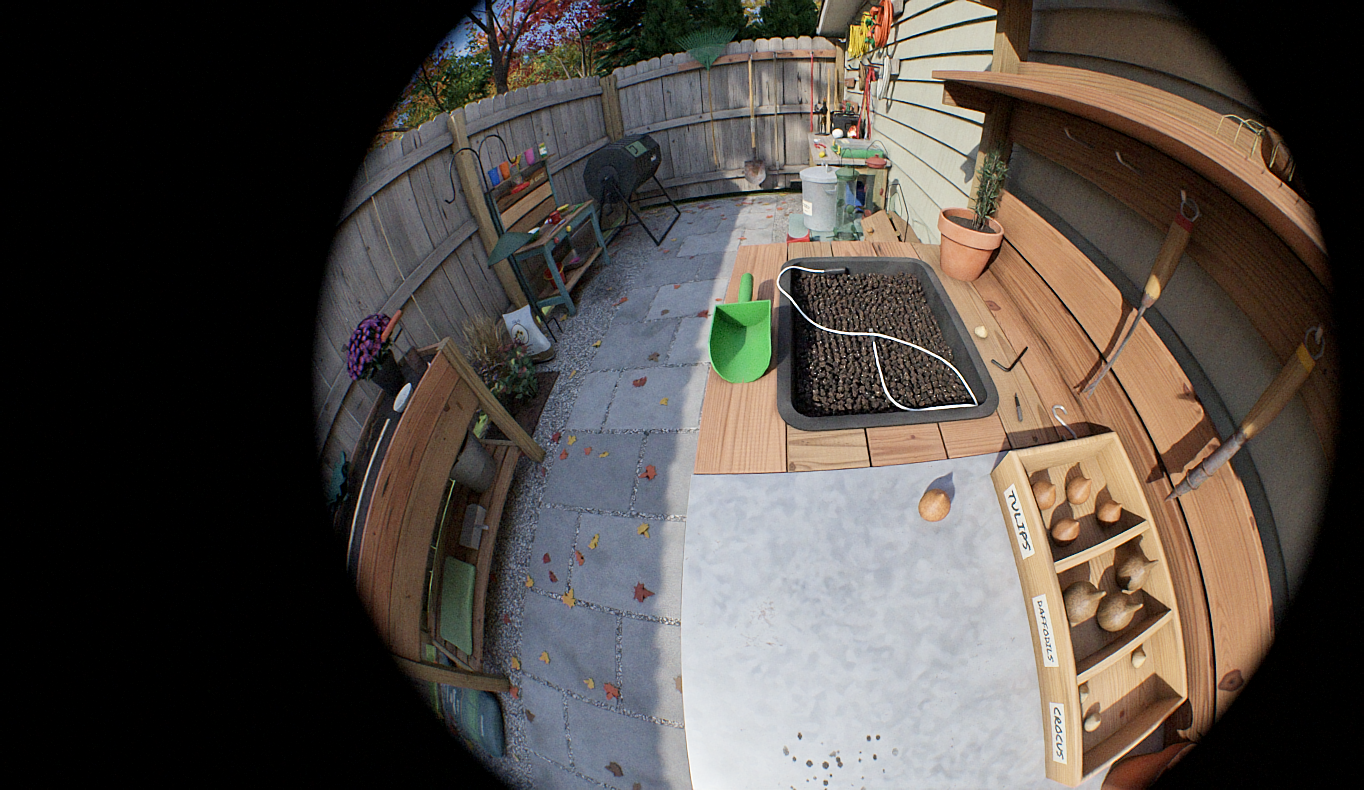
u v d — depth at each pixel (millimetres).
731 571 316
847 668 252
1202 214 176
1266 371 140
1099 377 382
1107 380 393
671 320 1956
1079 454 372
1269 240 92
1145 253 322
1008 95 436
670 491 1259
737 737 193
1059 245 467
